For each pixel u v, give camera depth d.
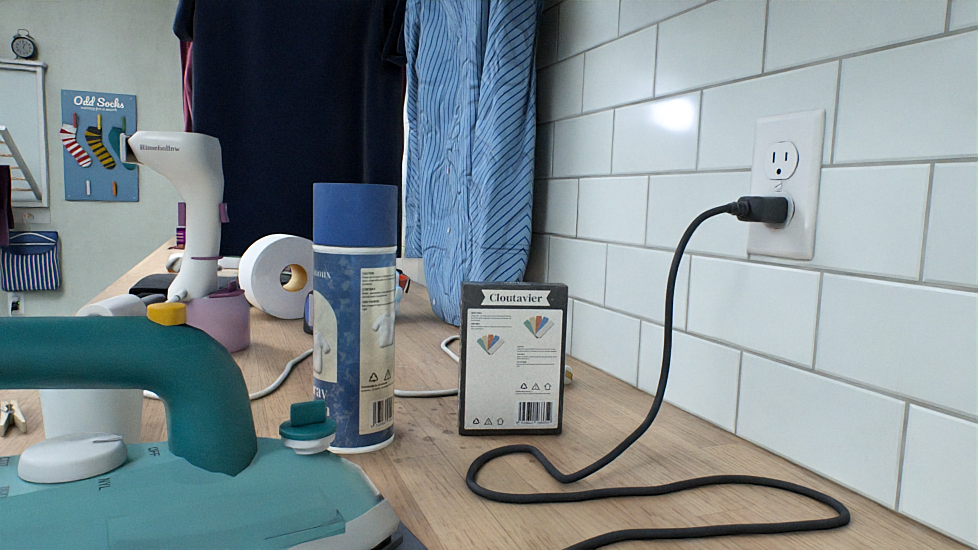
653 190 0.695
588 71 0.818
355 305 0.504
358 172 1.490
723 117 0.596
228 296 0.825
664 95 0.676
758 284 0.558
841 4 0.480
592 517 0.425
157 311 0.290
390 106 1.458
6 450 0.503
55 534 0.253
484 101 0.878
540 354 0.563
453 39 1.146
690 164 0.639
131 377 0.281
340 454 0.516
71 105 3.391
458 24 1.105
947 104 0.410
